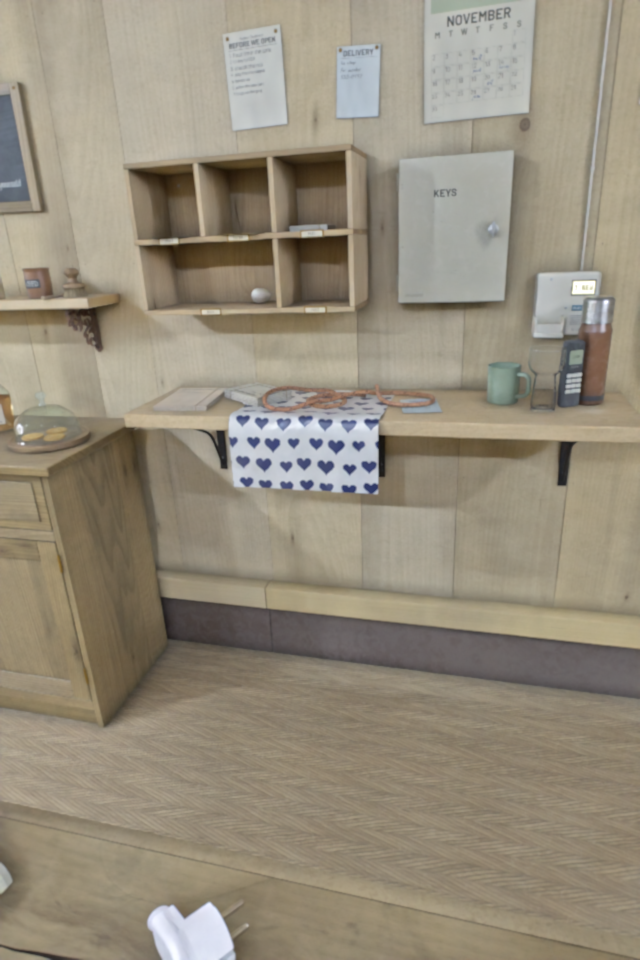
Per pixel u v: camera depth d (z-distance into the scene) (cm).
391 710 186.6
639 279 147.5
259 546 203.9
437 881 136.6
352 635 204.3
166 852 46.4
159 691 199.4
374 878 137.9
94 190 172.9
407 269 152.3
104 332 188.8
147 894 43.5
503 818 150.5
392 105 146.9
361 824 150.8
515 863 139.7
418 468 179.6
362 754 171.2
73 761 173.6
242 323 176.6
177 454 198.5
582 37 133.1
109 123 165.0
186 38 152.6
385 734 177.7
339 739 176.7
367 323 167.7
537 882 135.4
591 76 135.3
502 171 139.3
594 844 143.1
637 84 133.8
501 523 179.5
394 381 171.8
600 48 133.1
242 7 147.1
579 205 144.9
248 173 160.0
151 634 209.9
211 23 150.0
